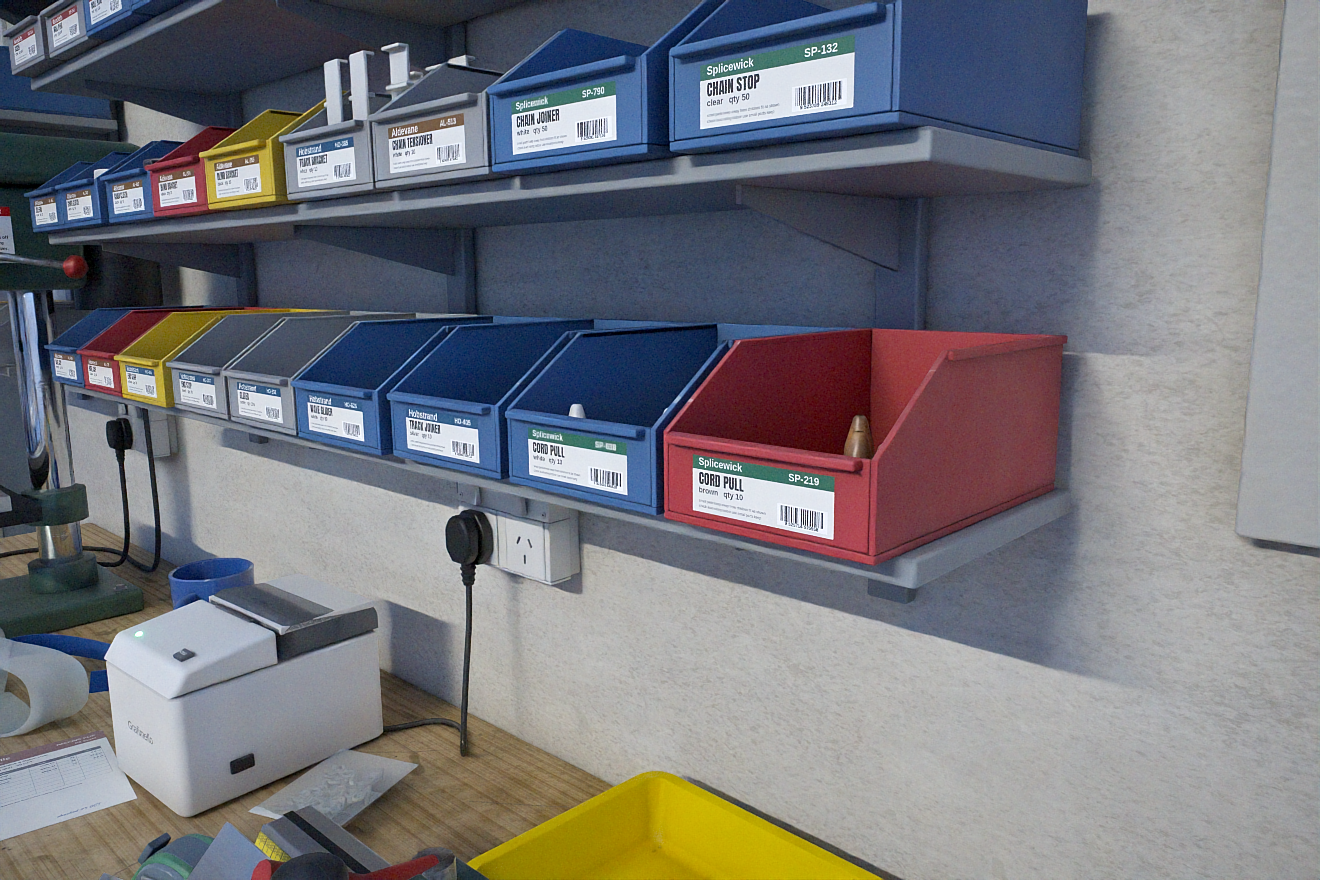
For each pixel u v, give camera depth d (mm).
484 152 474
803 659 613
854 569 375
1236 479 431
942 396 372
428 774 774
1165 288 441
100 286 1139
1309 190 384
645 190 437
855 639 583
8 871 653
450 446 530
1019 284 487
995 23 368
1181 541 450
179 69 895
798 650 615
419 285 853
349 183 567
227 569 1045
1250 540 431
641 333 550
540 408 502
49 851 676
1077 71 430
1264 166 409
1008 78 381
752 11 420
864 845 599
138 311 973
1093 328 465
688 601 676
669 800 663
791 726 627
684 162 407
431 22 739
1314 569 415
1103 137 451
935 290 518
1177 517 450
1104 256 457
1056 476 487
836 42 336
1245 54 408
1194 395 439
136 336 974
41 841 688
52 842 687
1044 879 520
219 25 741
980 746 535
